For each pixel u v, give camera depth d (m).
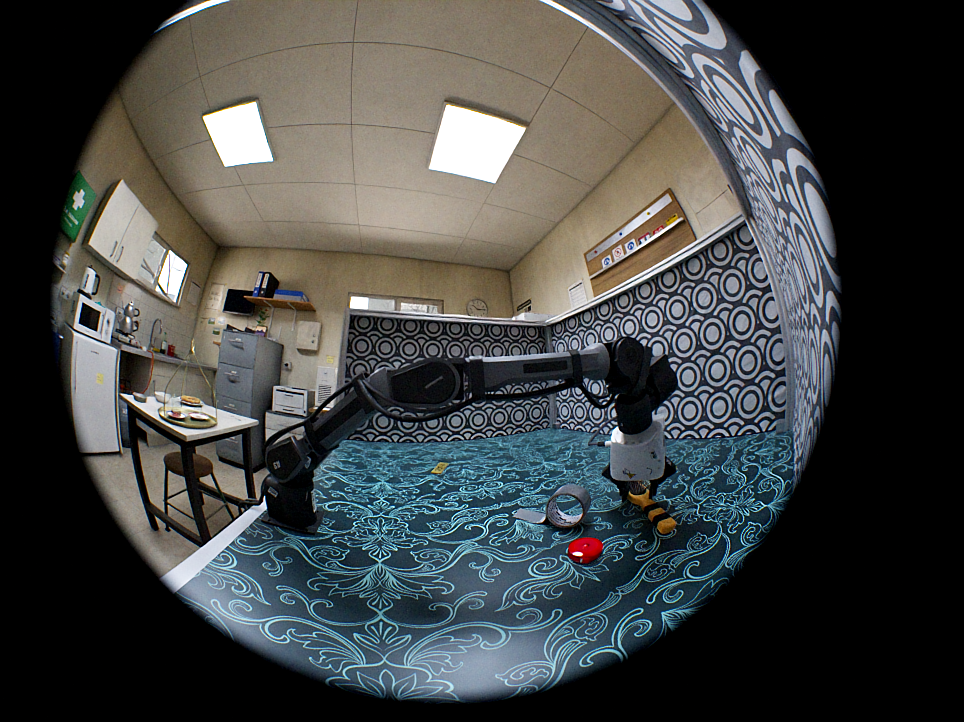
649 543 0.114
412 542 0.236
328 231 2.373
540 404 1.086
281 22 0.390
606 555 0.134
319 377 1.785
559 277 2.225
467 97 1.087
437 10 0.544
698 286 0.430
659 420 0.260
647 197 1.165
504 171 1.671
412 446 0.836
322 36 0.583
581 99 0.967
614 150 1.276
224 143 1.001
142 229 0.750
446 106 1.136
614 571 0.098
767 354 0.171
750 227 0.216
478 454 0.730
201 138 0.857
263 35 0.415
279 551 0.137
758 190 0.084
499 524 0.285
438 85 1.009
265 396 1.739
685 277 0.479
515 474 0.516
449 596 0.122
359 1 0.431
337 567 0.148
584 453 0.578
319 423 0.272
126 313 0.642
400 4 0.493
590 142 1.272
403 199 1.995
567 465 0.514
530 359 0.278
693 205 0.748
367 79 0.925
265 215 1.959
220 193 1.483
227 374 1.460
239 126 0.932
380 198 1.965
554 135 1.286
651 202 1.127
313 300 2.509
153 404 0.401
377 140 1.379
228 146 1.044
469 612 0.094
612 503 0.259
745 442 0.154
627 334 0.715
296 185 1.670
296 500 0.227
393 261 2.935
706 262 0.397
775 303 0.157
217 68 0.437
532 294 2.705
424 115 1.215
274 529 0.180
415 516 0.320
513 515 0.310
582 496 0.248
